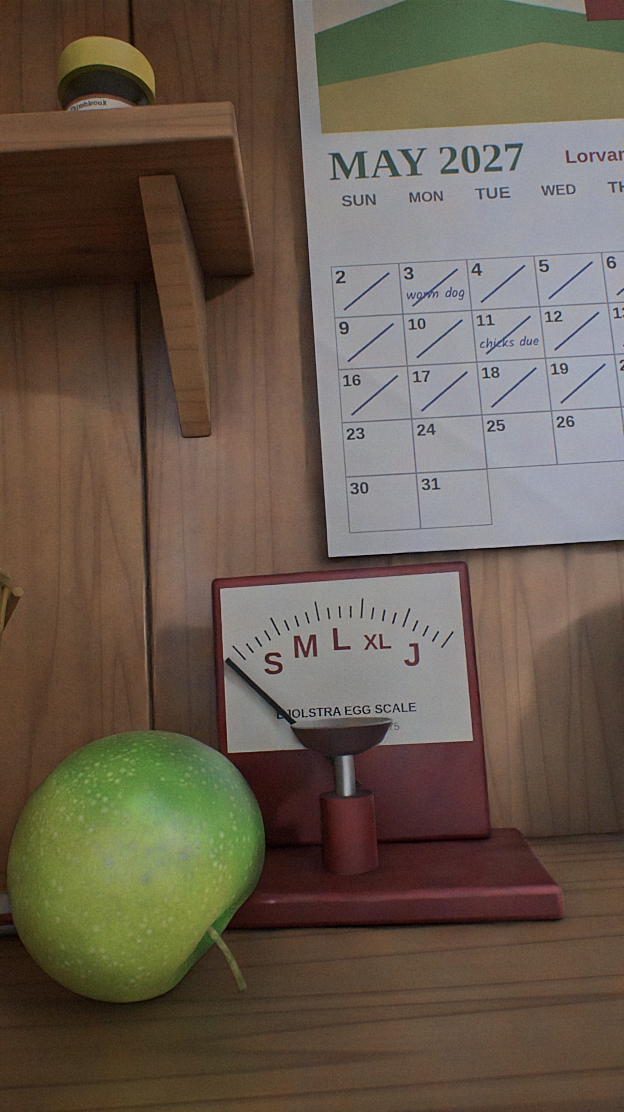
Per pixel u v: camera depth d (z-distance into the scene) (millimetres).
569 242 403
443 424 388
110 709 378
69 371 401
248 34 428
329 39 420
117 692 379
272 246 411
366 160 408
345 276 400
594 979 208
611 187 407
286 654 340
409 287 399
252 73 425
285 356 403
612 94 414
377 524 381
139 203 338
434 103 413
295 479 394
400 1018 193
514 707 379
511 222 404
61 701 379
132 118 300
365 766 331
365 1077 166
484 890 257
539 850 343
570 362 393
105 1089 168
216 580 349
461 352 394
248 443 396
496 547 389
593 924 248
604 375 392
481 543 380
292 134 420
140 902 186
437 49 419
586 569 388
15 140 298
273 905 263
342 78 416
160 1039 189
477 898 257
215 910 198
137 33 428
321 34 420
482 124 410
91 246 370
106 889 185
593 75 416
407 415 389
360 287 399
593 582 387
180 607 385
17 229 352
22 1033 196
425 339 395
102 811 194
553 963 220
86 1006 210
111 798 196
